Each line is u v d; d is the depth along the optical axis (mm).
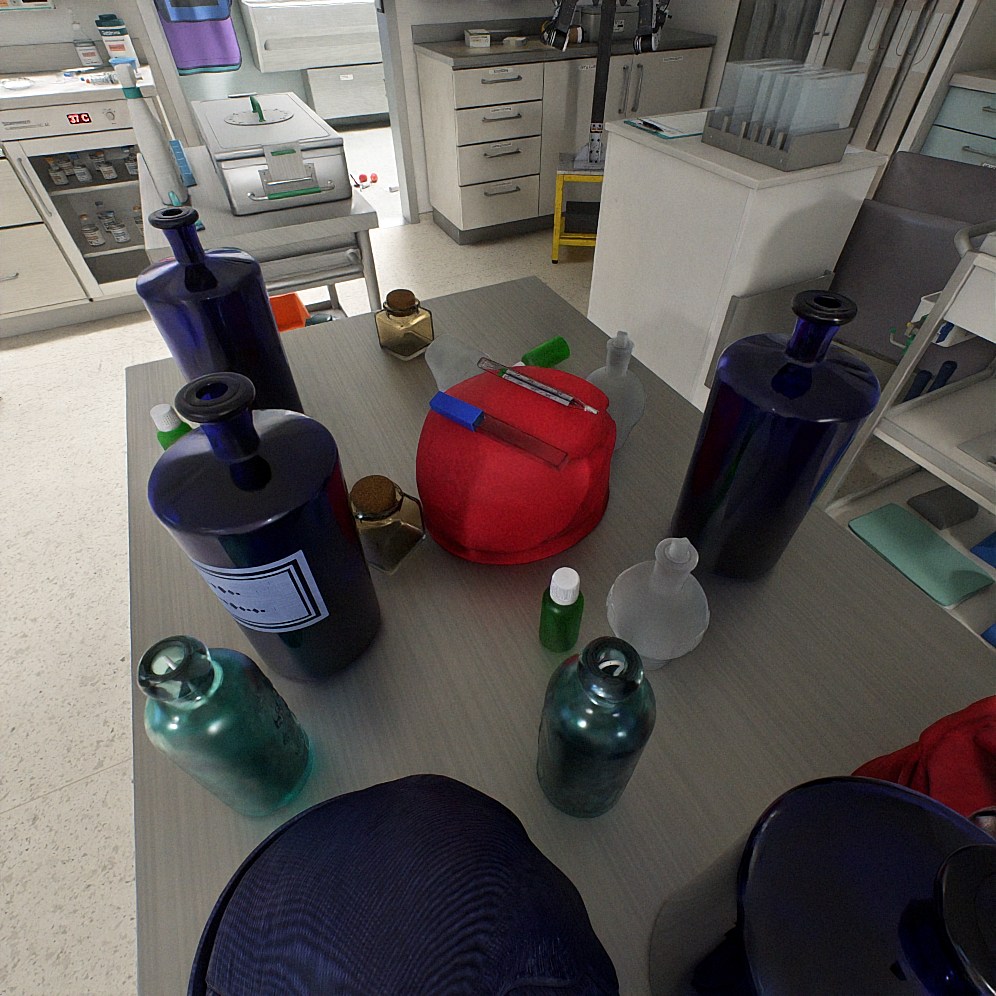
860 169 1445
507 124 2885
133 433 658
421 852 251
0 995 977
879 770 346
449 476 468
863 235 1750
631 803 377
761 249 1475
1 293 2401
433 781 306
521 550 496
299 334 818
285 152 1206
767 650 456
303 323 2073
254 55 4594
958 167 1976
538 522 476
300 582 349
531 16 3088
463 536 491
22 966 1004
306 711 422
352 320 847
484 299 892
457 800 291
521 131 2940
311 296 2843
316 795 381
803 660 450
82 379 2325
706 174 1448
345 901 237
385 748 403
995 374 1411
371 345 795
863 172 1457
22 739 1287
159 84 2597
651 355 1901
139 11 2414
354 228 1293
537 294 904
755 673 442
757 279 1545
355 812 283
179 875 349
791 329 1723
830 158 1384
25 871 1106
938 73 2249
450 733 410
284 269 1304
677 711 421
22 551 1679
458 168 2931
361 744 405
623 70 2970
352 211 1288
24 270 2385
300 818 306
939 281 1660
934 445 1243
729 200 1410
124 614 1522
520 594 496
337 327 832
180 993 310
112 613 1524
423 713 421
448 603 490
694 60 3107
